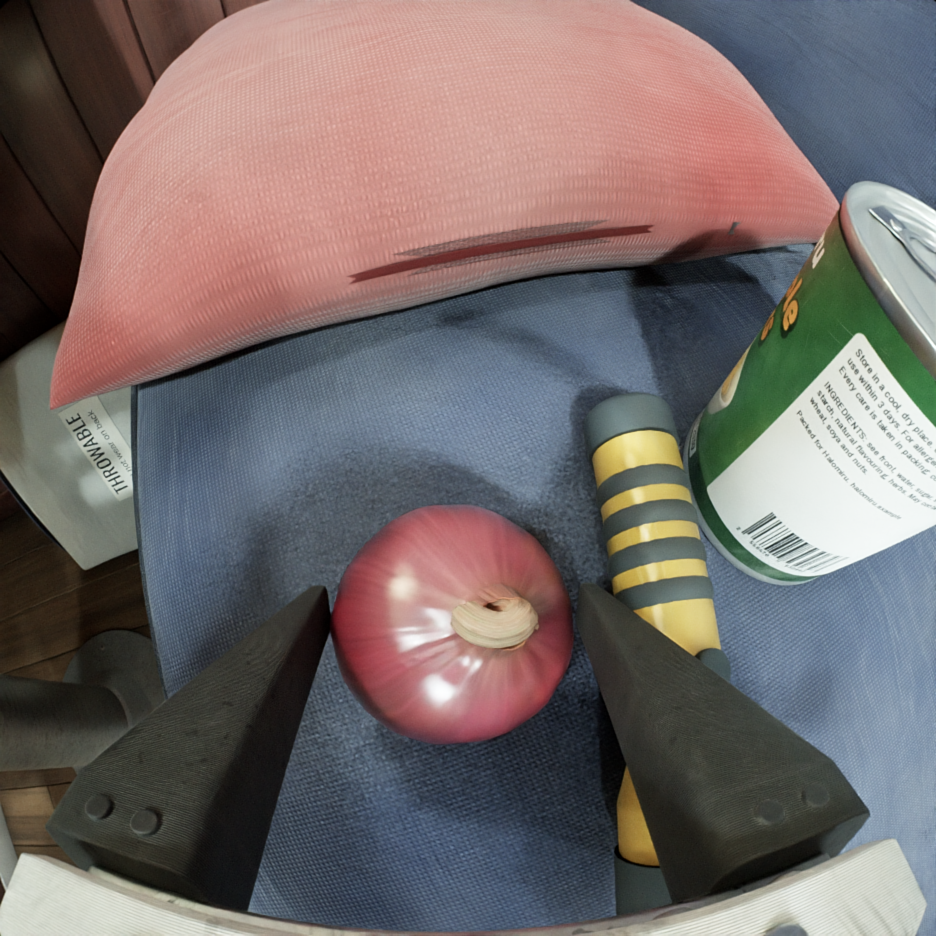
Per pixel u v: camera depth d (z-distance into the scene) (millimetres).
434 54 124
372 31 124
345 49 122
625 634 95
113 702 494
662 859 57
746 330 208
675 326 205
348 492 176
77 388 139
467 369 195
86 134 294
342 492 176
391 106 127
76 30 197
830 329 86
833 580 161
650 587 127
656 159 147
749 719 65
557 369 194
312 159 127
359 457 181
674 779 59
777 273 228
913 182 152
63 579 632
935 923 90
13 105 216
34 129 252
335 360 202
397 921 117
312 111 123
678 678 78
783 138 153
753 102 149
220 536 173
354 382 196
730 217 167
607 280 216
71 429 490
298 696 89
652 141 144
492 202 148
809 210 165
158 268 129
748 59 201
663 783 62
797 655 150
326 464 181
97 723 438
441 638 97
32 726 328
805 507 114
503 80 127
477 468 177
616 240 173
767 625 154
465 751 139
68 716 392
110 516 582
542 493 172
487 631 88
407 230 148
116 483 558
